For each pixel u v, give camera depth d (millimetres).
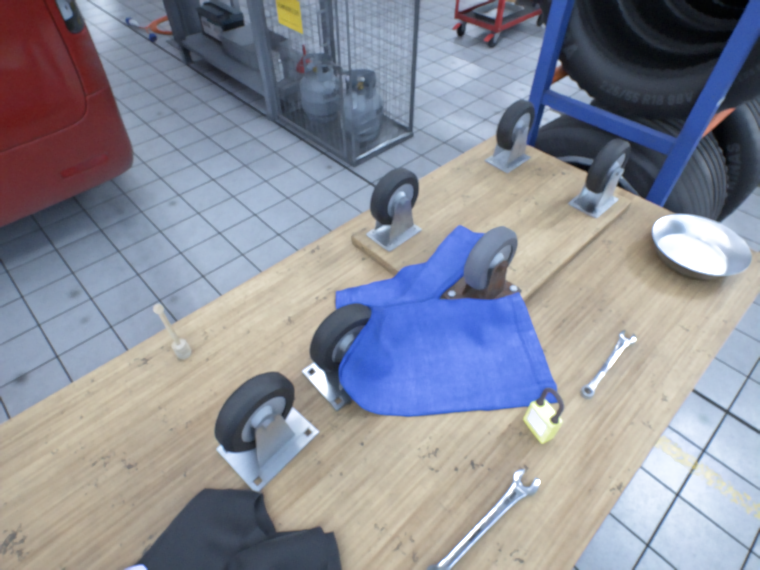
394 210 775
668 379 666
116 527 533
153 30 3853
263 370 671
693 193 1354
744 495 1428
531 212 888
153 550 504
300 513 543
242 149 2698
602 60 1253
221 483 566
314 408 632
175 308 1901
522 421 621
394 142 2707
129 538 526
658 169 1325
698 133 1101
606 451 595
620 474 576
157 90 3177
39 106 1637
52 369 1707
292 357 686
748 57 1033
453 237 815
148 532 530
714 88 1035
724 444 1533
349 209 2337
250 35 3282
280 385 528
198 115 2956
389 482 567
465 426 616
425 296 735
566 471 578
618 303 761
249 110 3006
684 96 1147
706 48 1282
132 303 1917
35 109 1633
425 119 2945
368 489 561
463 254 794
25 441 600
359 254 834
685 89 1142
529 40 3806
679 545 1334
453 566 509
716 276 760
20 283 1988
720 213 1775
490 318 697
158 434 607
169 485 564
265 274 799
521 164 996
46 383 1668
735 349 1784
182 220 2272
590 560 1306
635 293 775
